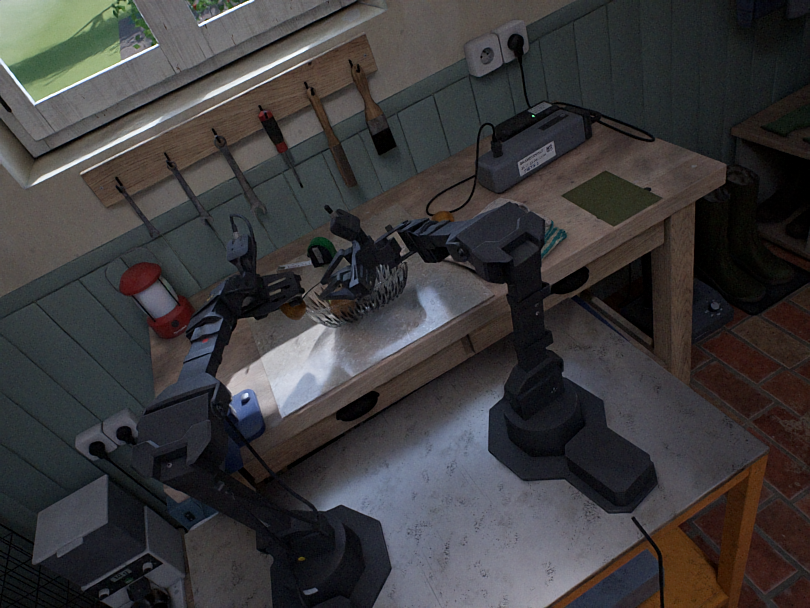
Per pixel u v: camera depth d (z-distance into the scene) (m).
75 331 1.412
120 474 1.700
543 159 1.360
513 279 0.683
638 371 1.008
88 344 1.443
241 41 1.365
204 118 1.257
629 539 0.810
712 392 1.772
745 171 1.932
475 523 0.901
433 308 1.131
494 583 0.826
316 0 1.385
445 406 1.090
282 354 1.180
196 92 1.343
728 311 1.902
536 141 1.335
